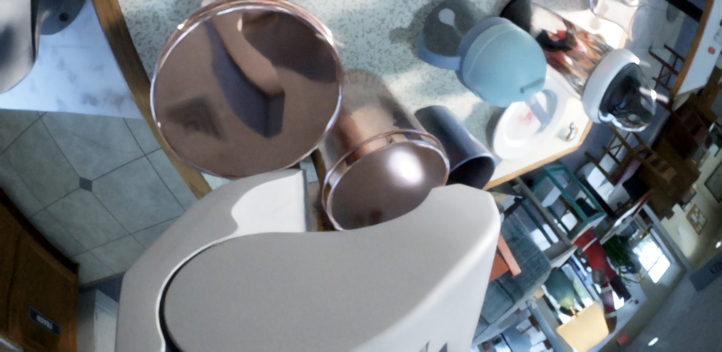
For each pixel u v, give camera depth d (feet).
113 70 0.689
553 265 5.444
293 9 0.406
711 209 13.832
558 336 9.106
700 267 10.392
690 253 11.876
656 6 4.904
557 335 9.130
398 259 0.208
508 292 4.892
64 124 2.048
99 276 3.872
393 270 0.196
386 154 0.730
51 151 2.074
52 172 2.226
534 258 4.775
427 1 0.877
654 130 11.658
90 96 0.682
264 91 0.485
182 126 0.449
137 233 3.781
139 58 0.598
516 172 1.961
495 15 1.008
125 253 3.900
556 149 1.999
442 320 0.192
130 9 0.487
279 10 0.394
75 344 2.323
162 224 3.941
